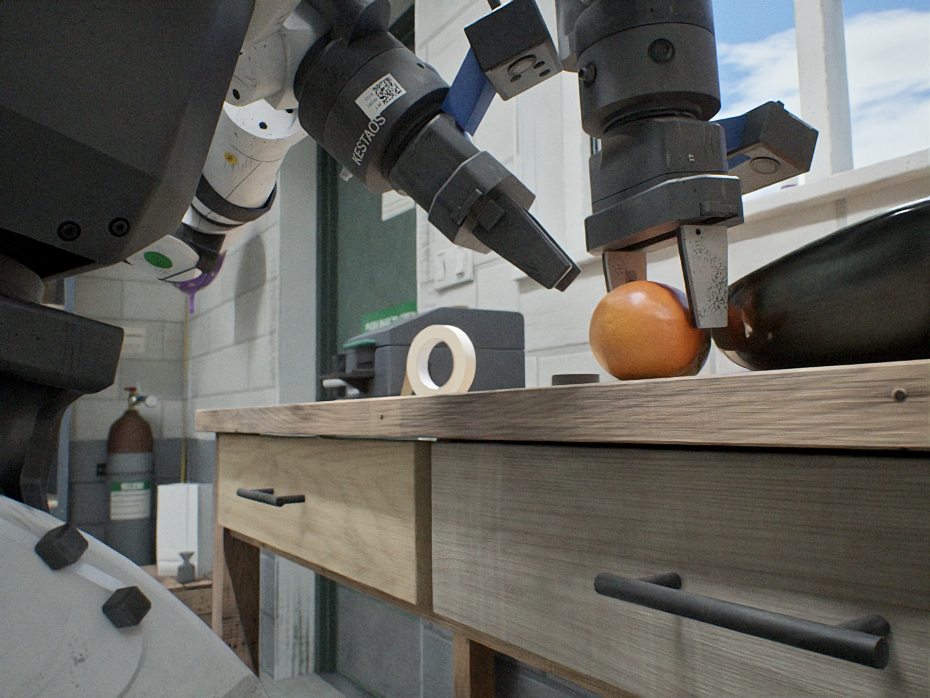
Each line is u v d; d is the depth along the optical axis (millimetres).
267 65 469
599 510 452
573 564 470
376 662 2310
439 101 479
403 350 1071
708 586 383
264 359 2727
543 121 1519
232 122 558
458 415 553
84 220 277
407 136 467
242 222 670
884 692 307
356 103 458
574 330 1304
